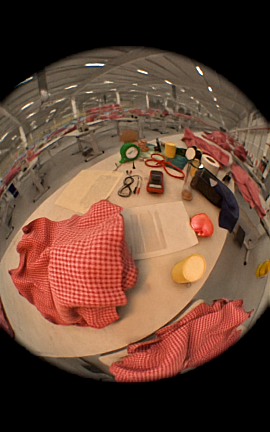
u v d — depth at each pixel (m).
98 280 0.210
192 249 0.358
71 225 0.403
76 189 0.599
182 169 0.617
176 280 0.284
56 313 0.206
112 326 0.217
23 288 0.185
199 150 0.587
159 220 0.442
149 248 0.385
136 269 0.273
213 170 0.523
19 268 0.236
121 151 0.639
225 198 0.362
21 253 0.306
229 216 0.356
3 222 1.168
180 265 0.262
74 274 0.203
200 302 0.223
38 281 0.269
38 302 0.194
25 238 0.320
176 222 0.428
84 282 0.194
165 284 0.304
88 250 0.236
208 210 0.440
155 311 0.248
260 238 0.472
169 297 0.272
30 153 1.186
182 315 0.211
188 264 0.241
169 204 0.479
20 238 0.447
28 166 1.297
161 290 0.294
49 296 0.227
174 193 0.513
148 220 0.447
